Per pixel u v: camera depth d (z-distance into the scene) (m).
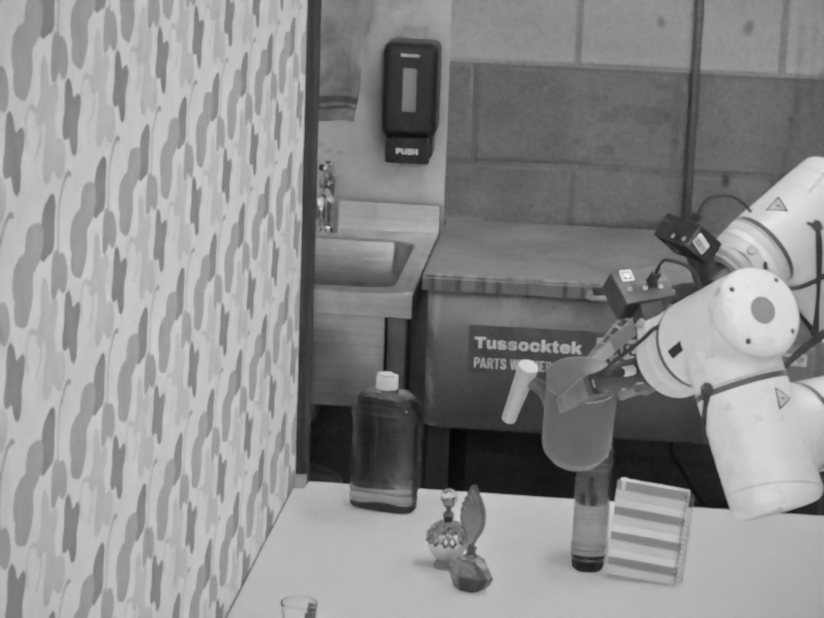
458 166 4.956
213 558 3.101
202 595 3.037
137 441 2.591
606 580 3.415
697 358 2.555
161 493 2.738
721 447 2.543
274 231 3.437
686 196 4.897
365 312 4.462
